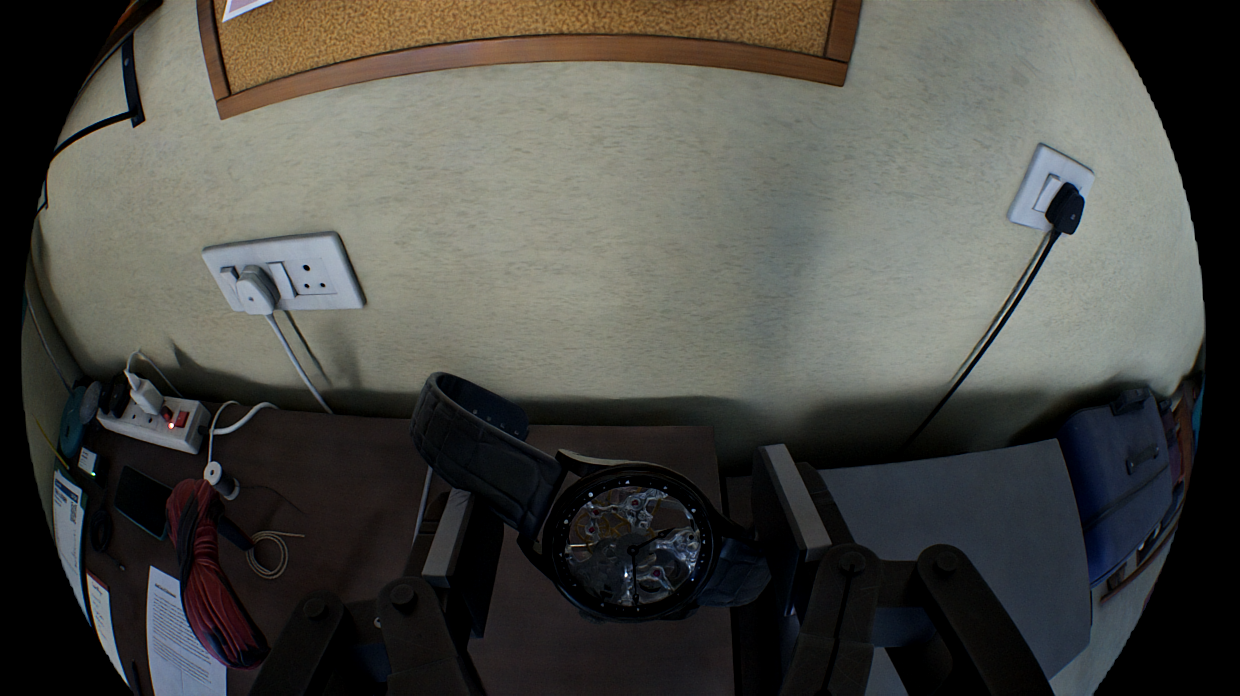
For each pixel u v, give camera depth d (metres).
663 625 0.388
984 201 0.335
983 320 0.454
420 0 0.225
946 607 0.062
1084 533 0.446
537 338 0.479
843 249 0.389
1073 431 0.525
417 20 0.235
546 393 0.550
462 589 0.089
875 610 0.066
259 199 0.334
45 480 0.307
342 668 0.073
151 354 0.499
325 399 0.569
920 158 0.313
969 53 0.235
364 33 0.235
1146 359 0.527
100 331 0.454
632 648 0.375
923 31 0.232
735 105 0.296
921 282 0.415
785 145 0.318
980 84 0.252
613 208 0.364
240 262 0.376
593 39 0.251
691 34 0.250
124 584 0.310
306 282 0.402
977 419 0.631
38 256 0.284
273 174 0.318
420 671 0.059
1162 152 0.194
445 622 0.074
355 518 0.435
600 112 0.303
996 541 0.386
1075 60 0.197
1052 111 0.248
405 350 0.492
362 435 0.495
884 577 0.077
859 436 0.644
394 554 0.417
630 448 0.500
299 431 0.491
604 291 0.431
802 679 0.053
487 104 0.295
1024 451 0.452
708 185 0.347
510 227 0.377
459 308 0.445
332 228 0.367
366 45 0.242
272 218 0.351
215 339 0.475
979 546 0.385
